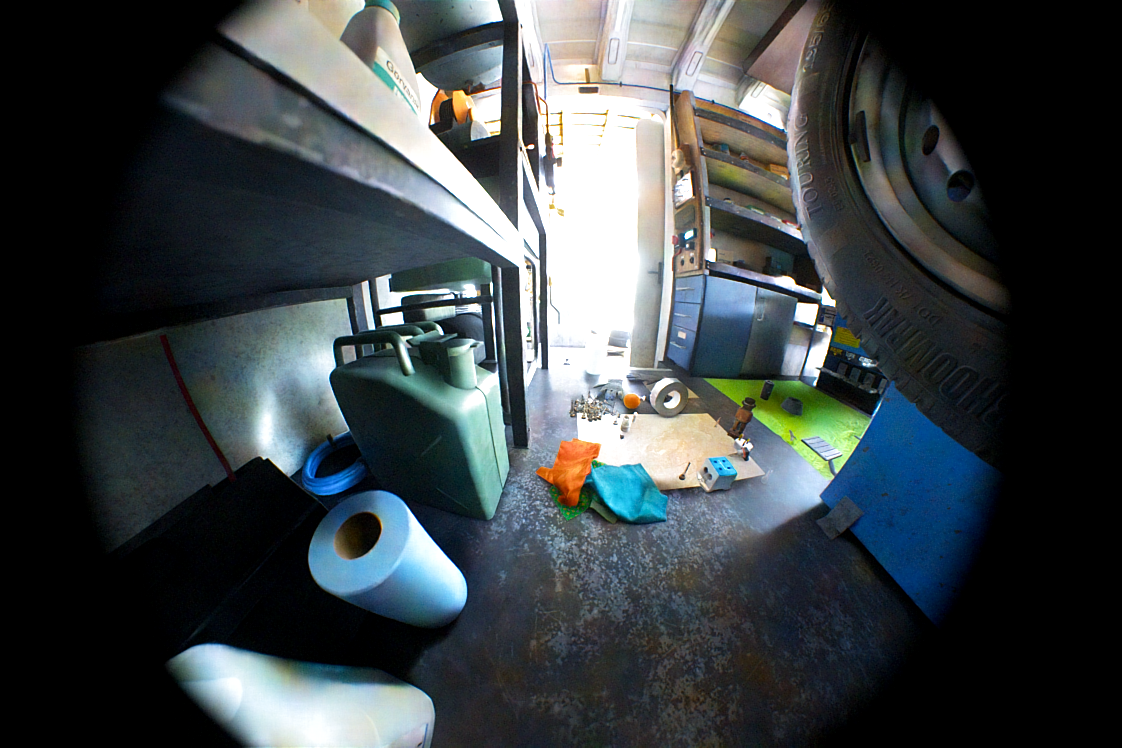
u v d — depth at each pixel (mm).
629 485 364
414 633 121
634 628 135
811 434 374
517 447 512
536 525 309
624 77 444
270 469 130
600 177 2699
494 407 333
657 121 644
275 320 284
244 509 72
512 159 272
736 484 317
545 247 852
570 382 919
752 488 293
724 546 207
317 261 170
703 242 686
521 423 485
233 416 182
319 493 281
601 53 329
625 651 110
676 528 267
